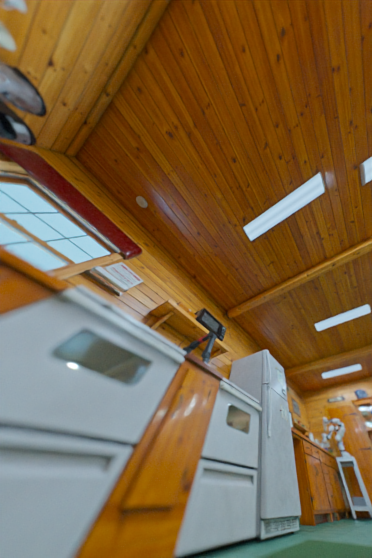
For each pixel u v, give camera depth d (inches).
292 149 69.12
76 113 59.81
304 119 64.08
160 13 51.68
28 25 41.36
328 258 99.67
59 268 53.56
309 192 76.06
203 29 53.27
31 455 22.07
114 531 24.44
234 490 43.80
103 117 64.49
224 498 40.56
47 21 42.28
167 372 40.36
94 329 31.56
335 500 111.19
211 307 113.71
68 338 28.20
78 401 26.20
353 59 56.47
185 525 31.92
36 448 22.52
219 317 117.40
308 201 78.72
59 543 21.01
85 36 47.20
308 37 54.00
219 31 53.42
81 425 25.51
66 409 24.93
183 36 54.02
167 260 94.27
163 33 53.84
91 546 22.53
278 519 52.05
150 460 30.13
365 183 74.53
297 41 54.38
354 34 53.90
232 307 125.14
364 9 51.68
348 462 146.05
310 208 82.59
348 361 175.35
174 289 89.08
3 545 18.60
